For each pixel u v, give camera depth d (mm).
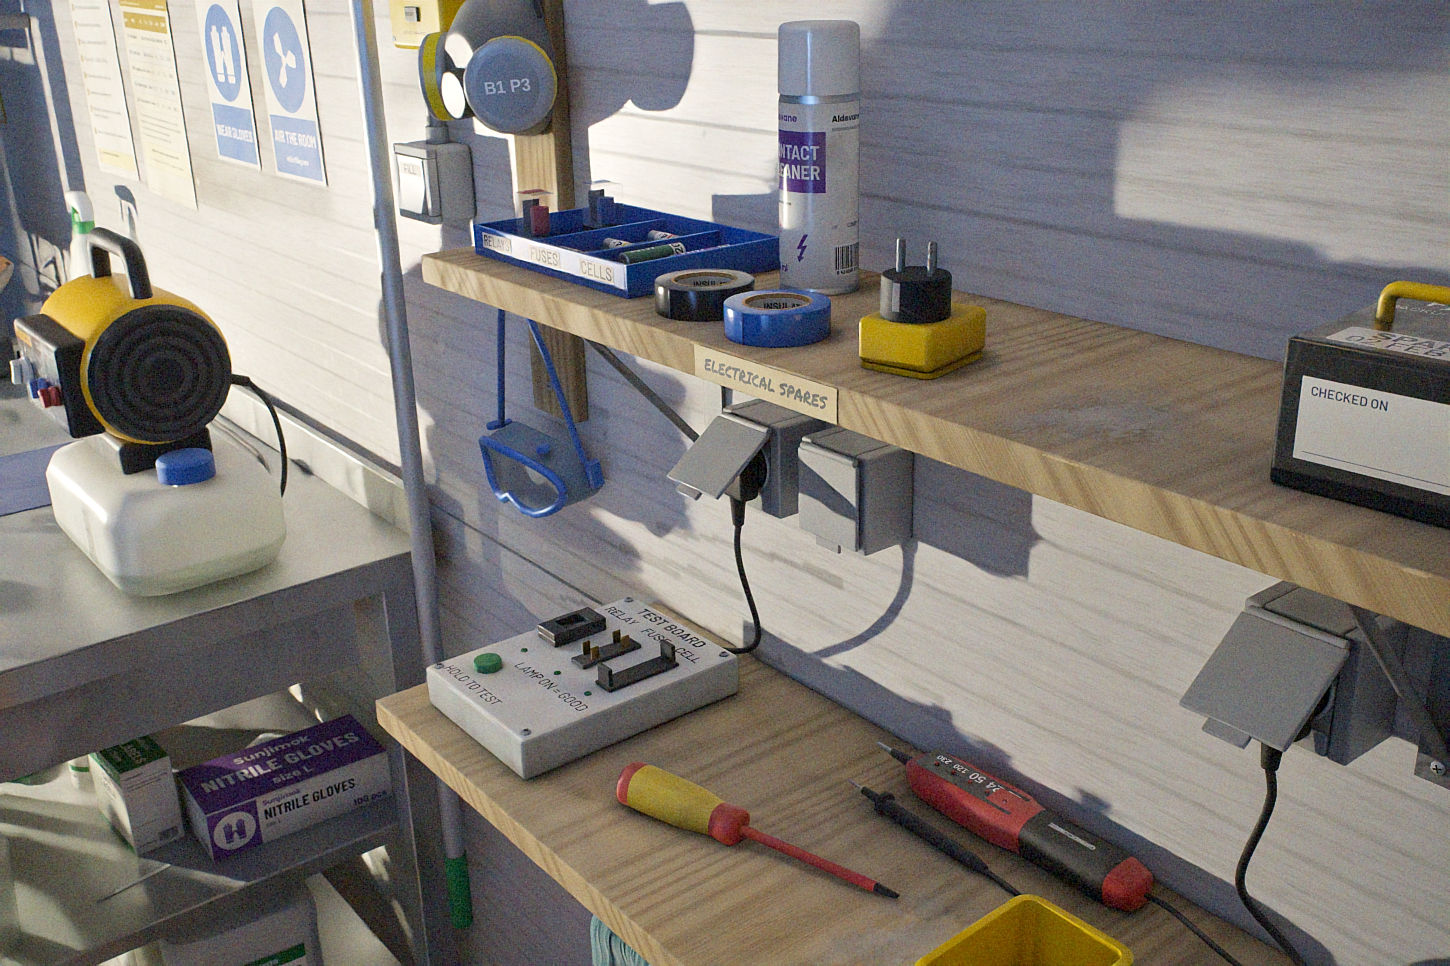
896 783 1014
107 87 2243
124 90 2186
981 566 960
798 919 877
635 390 1247
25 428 2062
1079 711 921
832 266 901
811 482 997
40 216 2804
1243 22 717
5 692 1371
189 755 1933
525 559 1500
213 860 1705
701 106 1078
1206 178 755
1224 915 867
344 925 2104
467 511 1580
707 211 1104
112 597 1511
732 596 1206
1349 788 776
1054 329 816
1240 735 696
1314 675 696
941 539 985
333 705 2110
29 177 2798
